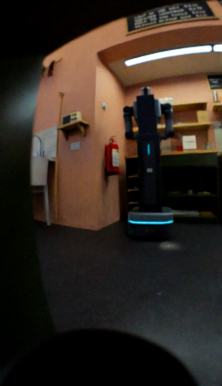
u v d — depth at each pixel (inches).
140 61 71.04
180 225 69.14
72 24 8.86
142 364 6.06
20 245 9.99
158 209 53.09
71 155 71.70
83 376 6.50
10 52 7.84
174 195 73.53
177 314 17.77
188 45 55.78
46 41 10.33
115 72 84.02
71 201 72.24
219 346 10.27
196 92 79.80
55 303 20.69
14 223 9.73
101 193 70.66
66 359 6.29
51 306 19.80
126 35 56.93
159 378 4.95
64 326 15.92
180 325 15.47
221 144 75.63
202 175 81.21
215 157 63.62
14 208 9.81
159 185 52.85
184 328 14.77
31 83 10.35
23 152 10.50
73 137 71.09
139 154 54.41
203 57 62.28
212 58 61.22
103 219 71.84
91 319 17.84
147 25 51.60
